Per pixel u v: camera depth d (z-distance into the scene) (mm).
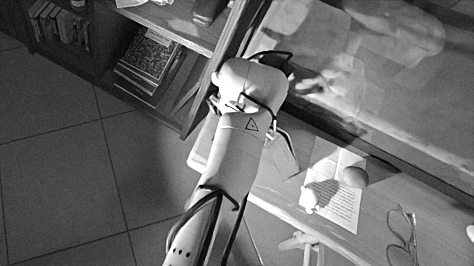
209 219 519
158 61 1784
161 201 1626
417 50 1020
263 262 1507
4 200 1614
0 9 1812
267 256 1518
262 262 1507
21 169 1685
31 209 1597
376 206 933
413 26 1047
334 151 1004
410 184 964
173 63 1864
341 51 948
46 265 1487
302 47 951
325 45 956
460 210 944
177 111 1763
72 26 1901
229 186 545
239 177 552
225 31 1071
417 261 863
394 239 899
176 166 1706
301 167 980
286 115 1057
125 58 1784
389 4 1088
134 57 1789
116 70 1819
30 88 1895
